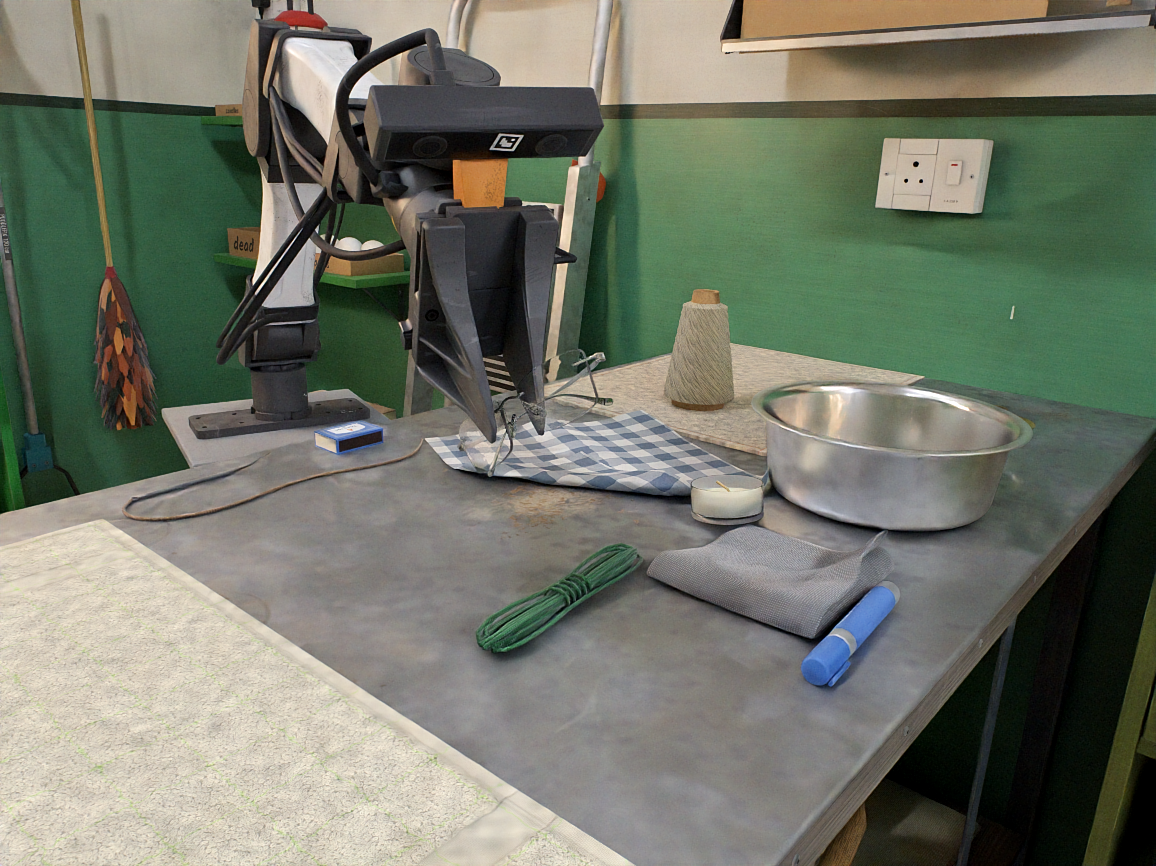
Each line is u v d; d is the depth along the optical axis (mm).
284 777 384
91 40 1779
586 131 479
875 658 500
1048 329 1075
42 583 545
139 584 547
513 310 523
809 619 512
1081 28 851
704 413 962
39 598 527
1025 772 1182
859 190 1191
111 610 516
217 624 504
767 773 403
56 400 1877
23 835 347
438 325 518
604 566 573
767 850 358
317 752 400
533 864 341
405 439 857
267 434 1007
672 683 470
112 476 2002
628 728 432
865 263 1207
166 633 493
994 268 1100
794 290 1284
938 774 1296
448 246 475
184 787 376
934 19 960
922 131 1122
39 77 1725
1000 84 1053
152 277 1972
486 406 487
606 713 443
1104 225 1014
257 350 975
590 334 1559
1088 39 987
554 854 347
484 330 542
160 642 484
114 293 1828
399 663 480
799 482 696
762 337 1335
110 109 1833
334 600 545
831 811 393
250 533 636
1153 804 1083
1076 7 988
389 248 643
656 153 1390
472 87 456
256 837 350
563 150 491
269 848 345
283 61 739
